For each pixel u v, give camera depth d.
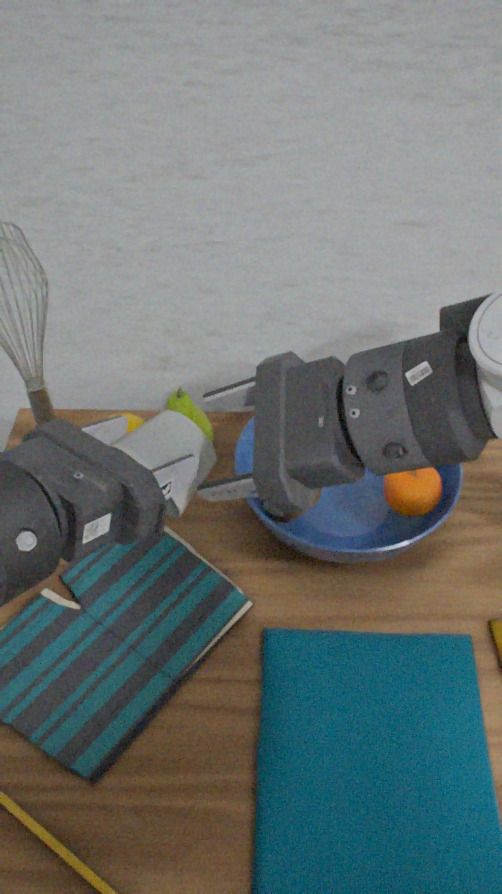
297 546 0.760
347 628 0.754
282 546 0.825
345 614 0.765
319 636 0.740
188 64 0.695
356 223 0.810
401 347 0.479
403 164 0.761
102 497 0.478
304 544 0.742
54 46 0.687
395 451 0.473
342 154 0.755
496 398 0.434
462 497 0.875
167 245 0.835
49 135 0.747
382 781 0.646
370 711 0.689
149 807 0.634
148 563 0.799
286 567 0.806
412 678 0.710
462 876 0.594
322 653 0.727
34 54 0.692
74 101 0.722
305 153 0.755
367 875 0.595
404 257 0.840
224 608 0.761
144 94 0.716
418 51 0.683
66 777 0.652
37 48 0.688
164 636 0.738
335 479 0.519
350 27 0.670
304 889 0.586
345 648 0.731
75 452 0.509
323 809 0.629
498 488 0.885
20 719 0.680
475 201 0.789
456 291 0.871
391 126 0.733
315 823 0.620
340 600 0.777
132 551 0.810
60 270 0.862
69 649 0.729
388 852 0.607
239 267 0.854
